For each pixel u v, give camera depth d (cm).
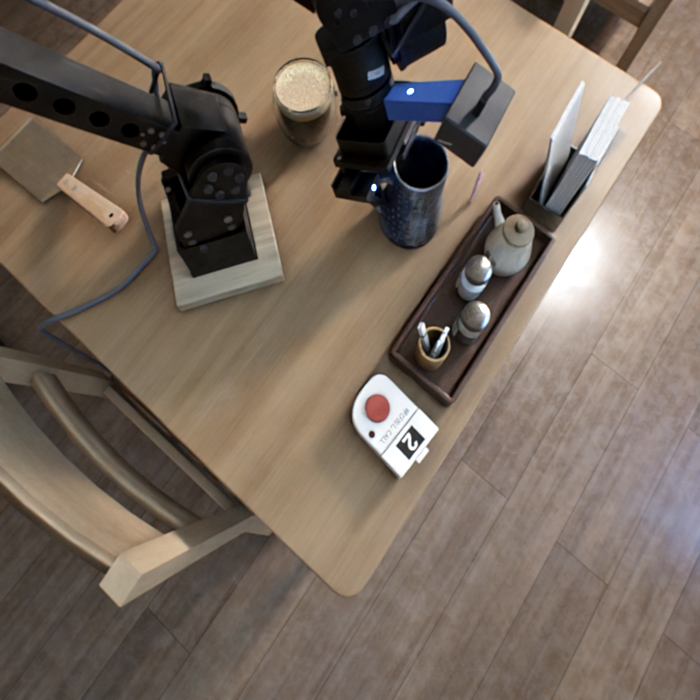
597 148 54.5
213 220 53.7
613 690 114.9
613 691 114.8
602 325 138.2
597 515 124.9
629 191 149.4
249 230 61.4
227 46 74.5
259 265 63.0
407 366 58.5
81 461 129.4
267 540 123.9
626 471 127.7
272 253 63.5
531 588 120.6
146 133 43.3
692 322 138.3
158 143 44.5
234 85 72.6
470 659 116.6
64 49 165.0
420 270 64.6
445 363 60.6
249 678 115.9
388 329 62.5
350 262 64.9
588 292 140.9
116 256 65.4
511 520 124.8
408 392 60.3
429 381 58.0
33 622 119.4
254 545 123.6
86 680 116.1
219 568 122.2
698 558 122.2
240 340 62.2
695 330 137.7
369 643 117.6
